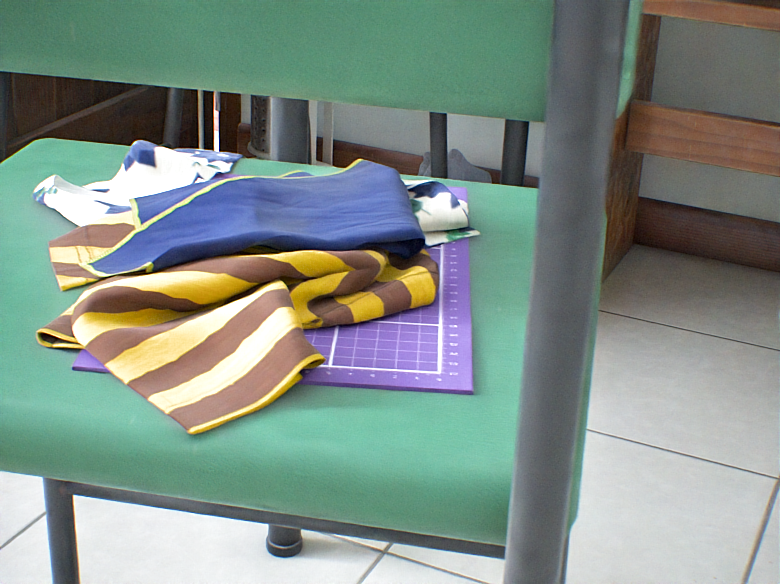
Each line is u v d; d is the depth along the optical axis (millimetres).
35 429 543
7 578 1193
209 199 705
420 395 568
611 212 1837
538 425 450
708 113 1761
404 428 541
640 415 1531
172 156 791
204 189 712
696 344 1714
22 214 746
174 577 1207
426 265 657
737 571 1254
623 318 1779
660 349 1696
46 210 753
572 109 388
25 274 668
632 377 1619
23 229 725
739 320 1790
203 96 2248
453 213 728
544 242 416
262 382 558
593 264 419
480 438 537
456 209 728
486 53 399
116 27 419
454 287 672
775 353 1700
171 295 604
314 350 569
